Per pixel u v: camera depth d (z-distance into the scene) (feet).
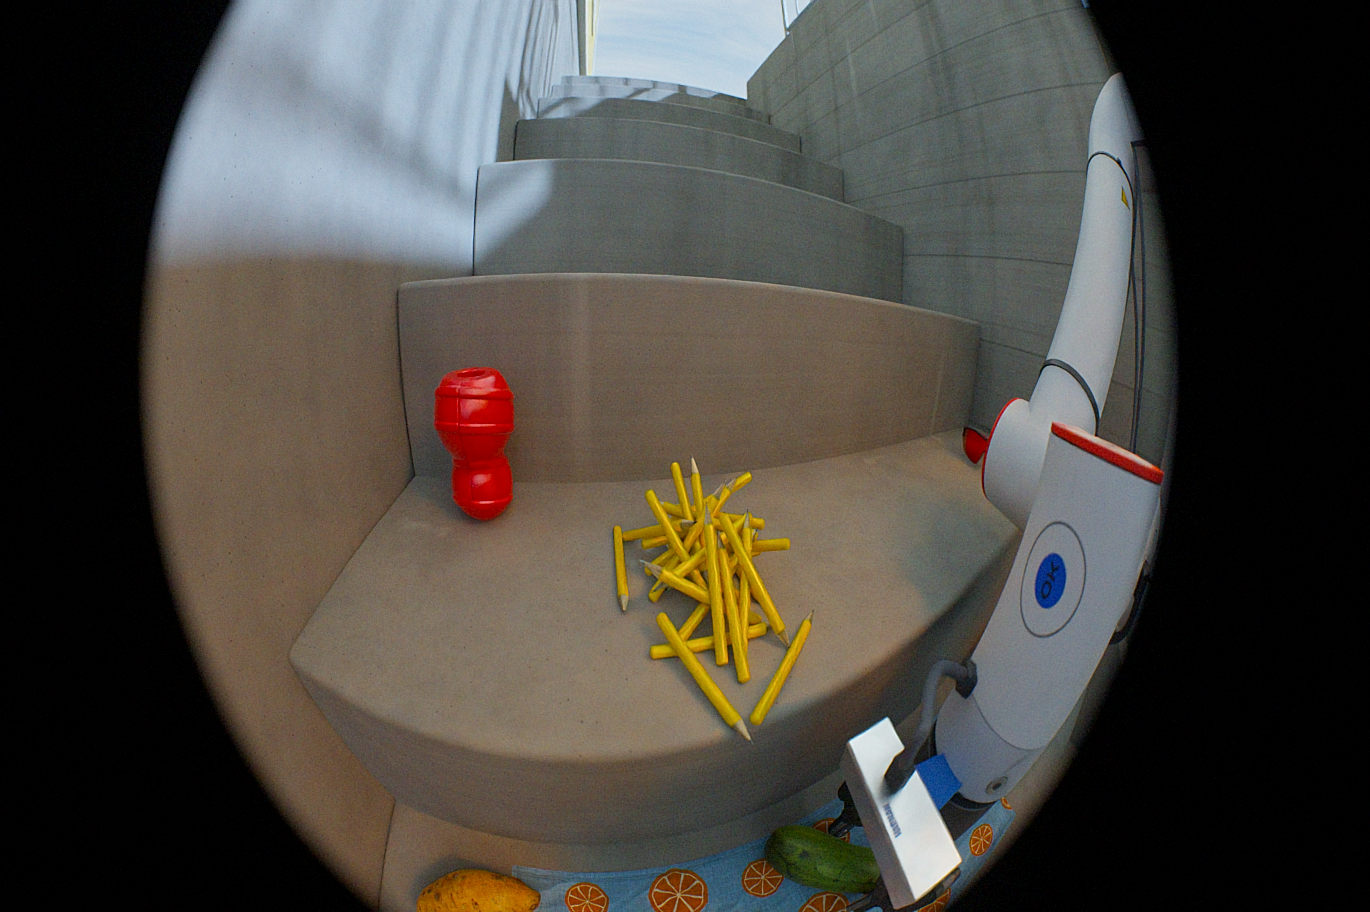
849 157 2.787
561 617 0.612
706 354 1.160
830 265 2.119
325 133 0.421
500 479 0.865
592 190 1.769
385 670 0.356
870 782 0.217
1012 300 1.231
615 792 0.379
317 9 0.211
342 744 0.268
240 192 0.186
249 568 0.197
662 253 1.901
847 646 0.510
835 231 2.088
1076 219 0.608
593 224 1.802
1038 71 0.549
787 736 0.431
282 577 0.294
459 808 0.348
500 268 1.739
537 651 0.522
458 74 1.131
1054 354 0.398
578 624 0.602
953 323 1.428
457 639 0.493
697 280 1.117
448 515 0.861
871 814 0.179
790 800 0.544
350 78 0.448
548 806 0.369
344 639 0.357
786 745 0.442
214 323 0.164
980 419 1.527
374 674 0.334
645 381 1.135
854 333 1.272
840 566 0.739
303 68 0.259
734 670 0.508
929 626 0.493
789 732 0.428
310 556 0.411
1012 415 0.498
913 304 2.190
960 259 1.662
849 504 1.004
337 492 0.570
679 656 0.516
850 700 0.459
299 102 0.290
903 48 1.719
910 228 2.139
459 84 1.170
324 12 0.240
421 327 0.955
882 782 0.207
